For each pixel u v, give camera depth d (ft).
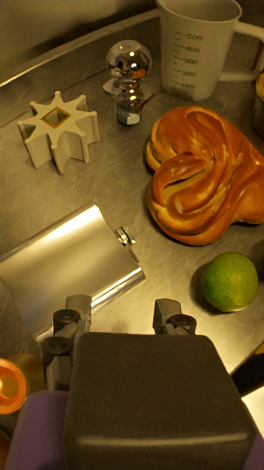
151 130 1.192
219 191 1.020
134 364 0.213
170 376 0.202
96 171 1.209
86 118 1.134
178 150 1.082
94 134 1.219
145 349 0.232
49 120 1.151
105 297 0.944
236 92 1.404
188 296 1.031
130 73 1.024
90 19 1.382
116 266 0.984
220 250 1.094
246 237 1.114
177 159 1.054
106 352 0.224
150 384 0.193
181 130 1.082
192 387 0.192
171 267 1.068
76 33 1.403
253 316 1.006
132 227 1.122
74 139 1.127
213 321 1.000
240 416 0.165
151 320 1.000
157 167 1.152
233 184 1.025
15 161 1.227
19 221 1.124
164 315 0.537
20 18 1.147
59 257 0.999
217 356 0.229
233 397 0.183
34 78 1.223
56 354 0.403
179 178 1.042
